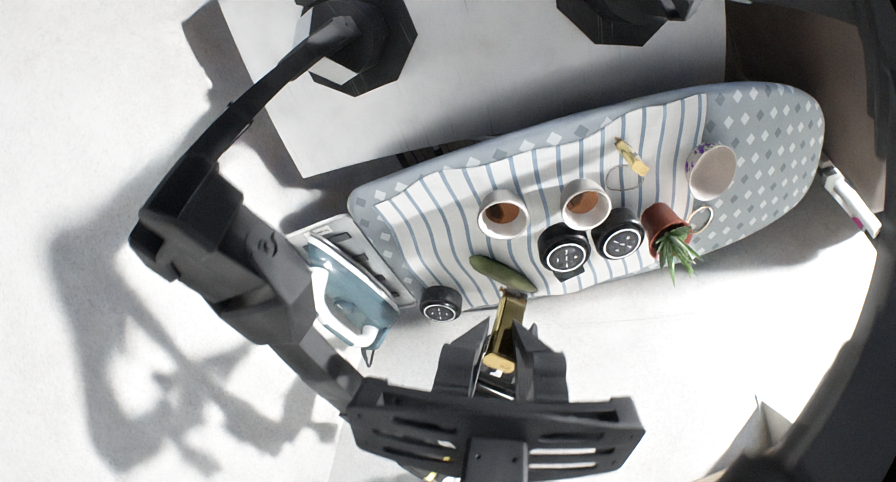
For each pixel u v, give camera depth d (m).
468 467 0.100
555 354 0.149
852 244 0.233
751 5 0.325
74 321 0.191
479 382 0.358
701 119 0.307
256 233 0.145
